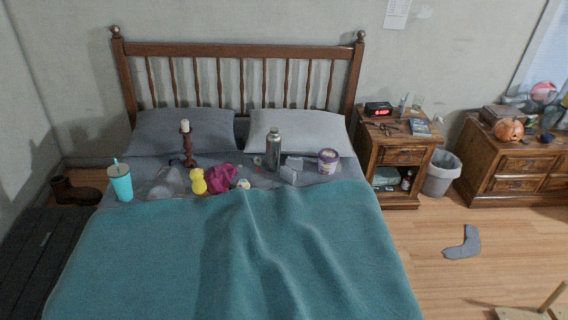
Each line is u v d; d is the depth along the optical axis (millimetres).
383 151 2224
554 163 2401
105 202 1773
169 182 1864
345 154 2075
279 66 2370
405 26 2260
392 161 2268
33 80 2315
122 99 2439
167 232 1631
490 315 1941
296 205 1759
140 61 2287
